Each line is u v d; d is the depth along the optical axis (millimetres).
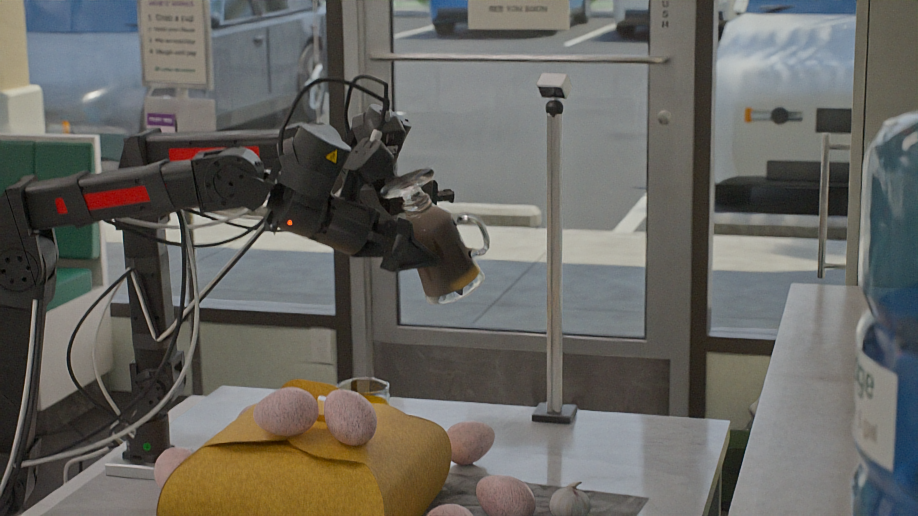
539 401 4754
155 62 4501
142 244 2087
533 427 2329
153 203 1689
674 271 4540
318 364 4887
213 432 2327
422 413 2402
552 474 2132
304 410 1876
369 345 4847
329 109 4694
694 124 4412
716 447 2231
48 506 2049
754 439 1635
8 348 1718
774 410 1729
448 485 2093
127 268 2094
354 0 4606
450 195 2001
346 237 1732
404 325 4833
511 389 4770
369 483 1828
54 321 4653
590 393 4705
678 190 4469
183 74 4463
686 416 4604
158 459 2071
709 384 4565
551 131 2275
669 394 4640
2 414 1734
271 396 1884
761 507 1447
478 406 2433
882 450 908
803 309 2168
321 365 4885
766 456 1583
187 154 2054
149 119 4556
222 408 2441
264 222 1723
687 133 4427
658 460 2181
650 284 4586
